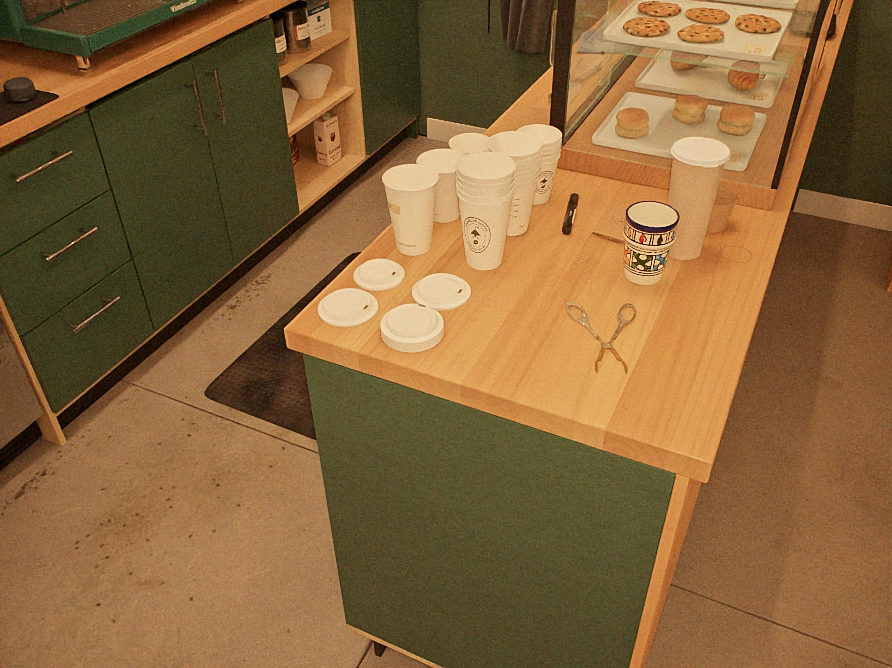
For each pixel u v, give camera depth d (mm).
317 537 2051
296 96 2994
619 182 1592
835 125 3021
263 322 2748
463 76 3585
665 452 1044
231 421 2388
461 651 1578
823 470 2201
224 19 2408
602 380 1142
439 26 3498
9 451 2201
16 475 2227
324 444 1377
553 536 1245
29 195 1970
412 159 3675
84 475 2224
